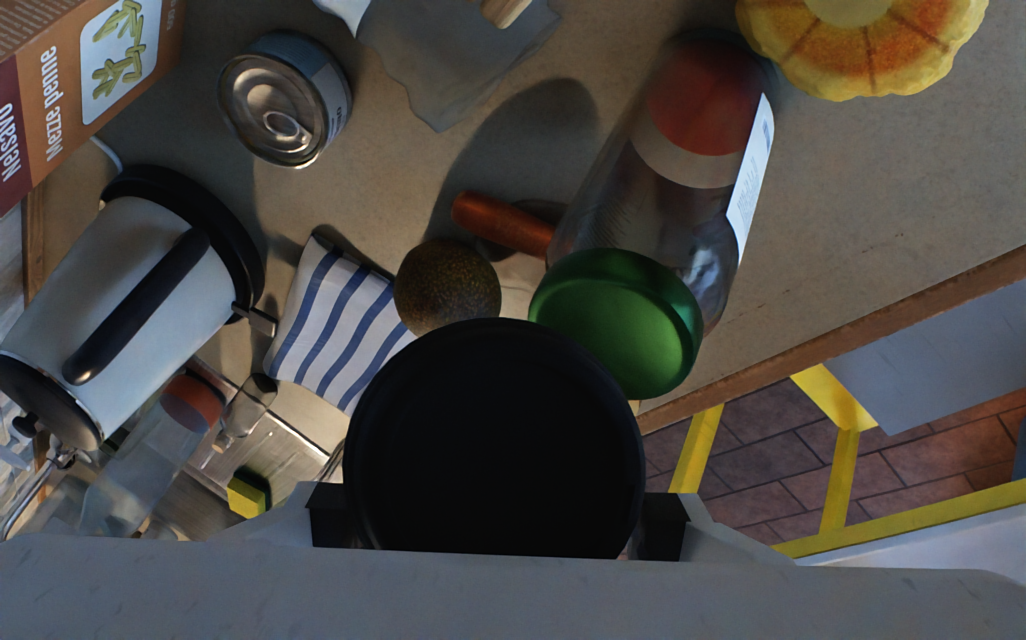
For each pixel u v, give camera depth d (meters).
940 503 0.598
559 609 0.105
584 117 0.378
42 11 0.331
